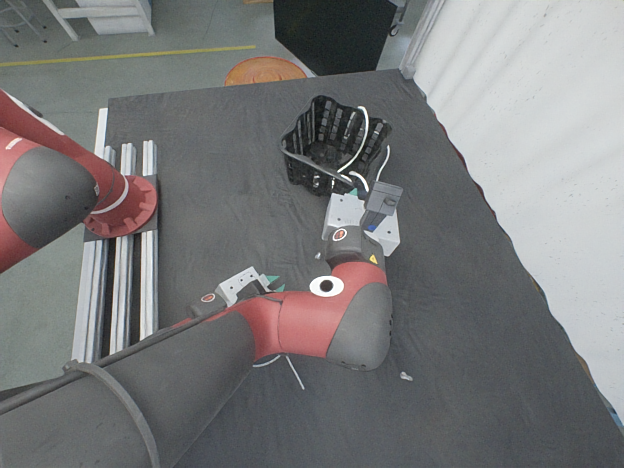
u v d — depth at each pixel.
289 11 1.888
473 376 0.606
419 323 0.648
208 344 0.196
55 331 1.229
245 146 0.844
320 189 0.727
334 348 0.264
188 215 0.729
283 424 0.544
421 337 0.634
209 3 2.441
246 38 2.256
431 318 0.655
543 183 0.647
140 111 0.877
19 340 1.204
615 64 0.478
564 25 0.543
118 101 0.890
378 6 1.336
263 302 0.308
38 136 0.422
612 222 0.526
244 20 2.364
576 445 0.562
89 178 0.366
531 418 0.578
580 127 0.552
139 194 0.665
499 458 0.544
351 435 0.544
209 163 0.807
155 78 1.978
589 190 0.554
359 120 0.720
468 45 0.769
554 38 0.565
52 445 0.101
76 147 0.496
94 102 1.838
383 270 0.330
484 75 0.747
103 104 1.836
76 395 0.120
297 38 1.990
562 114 0.576
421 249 0.732
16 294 1.285
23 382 1.139
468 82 0.797
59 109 1.791
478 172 0.820
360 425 0.552
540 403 0.591
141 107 0.885
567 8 0.532
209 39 2.217
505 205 0.762
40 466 0.095
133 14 2.027
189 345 0.184
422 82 1.000
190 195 0.756
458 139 0.882
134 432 0.124
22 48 2.021
